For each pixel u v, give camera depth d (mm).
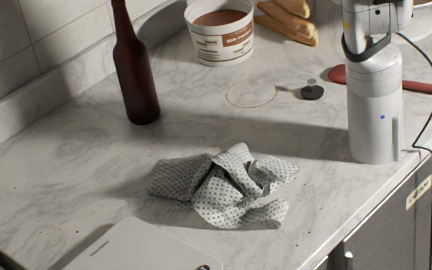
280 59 1670
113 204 1358
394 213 1385
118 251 1236
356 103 1288
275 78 1613
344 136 1424
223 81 1631
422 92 1502
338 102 1513
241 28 1630
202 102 1578
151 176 1407
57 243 1297
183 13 1822
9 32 1509
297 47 1701
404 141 1389
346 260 1291
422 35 1658
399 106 1298
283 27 1738
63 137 1545
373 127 1300
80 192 1398
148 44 1770
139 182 1398
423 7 1541
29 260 1273
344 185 1316
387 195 1348
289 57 1672
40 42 1571
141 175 1413
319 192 1310
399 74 1259
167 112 1566
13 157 1513
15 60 1541
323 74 1600
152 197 1359
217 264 1183
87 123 1573
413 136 1397
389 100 1271
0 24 1488
